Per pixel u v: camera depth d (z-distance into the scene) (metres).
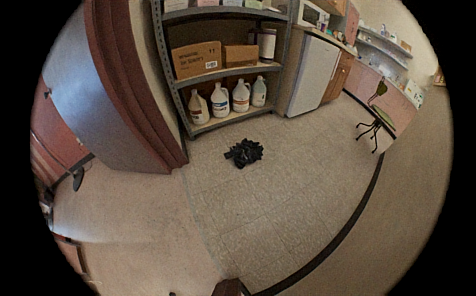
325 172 0.803
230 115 1.061
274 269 0.399
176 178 0.770
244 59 0.700
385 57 0.800
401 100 0.695
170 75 0.544
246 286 0.326
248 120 1.169
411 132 0.313
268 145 0.976
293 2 0.436
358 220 0.424
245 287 0.319
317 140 1.018
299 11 0.464
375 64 1.134
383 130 1.213
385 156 0.706
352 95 1.804
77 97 0.162
